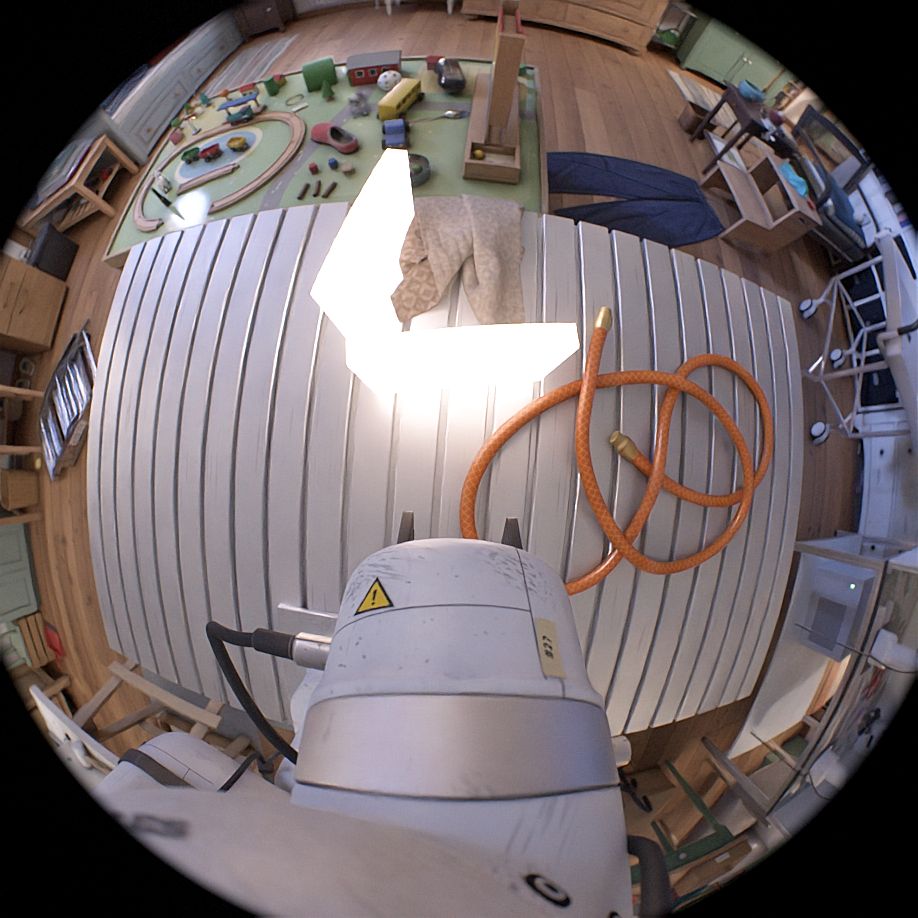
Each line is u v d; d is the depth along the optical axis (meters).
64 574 1.064
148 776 0.086
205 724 0.832
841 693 0.543
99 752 0.364
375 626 0.081
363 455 0.383
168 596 0.366
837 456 1.283
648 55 1.279
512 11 0.381
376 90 0.656
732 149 1.108
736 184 1.023
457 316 0.389
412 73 0.661
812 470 1.266
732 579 0.405
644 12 0.777
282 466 0.378
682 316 0.404
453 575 0.092
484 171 0.631
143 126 0.872
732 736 1.243
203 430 0.375
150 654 0.361
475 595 0.087
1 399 0.857
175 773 0.104
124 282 0.363
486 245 0.362
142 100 0.705
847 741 0.545
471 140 0.614
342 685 0.059
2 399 0.867
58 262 0.931
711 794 1.244
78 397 1.008
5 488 0.822
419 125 0.661
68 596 1.062
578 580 0.383
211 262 0.374
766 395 0.410
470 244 0.369
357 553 0.382
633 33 1.029
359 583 0.098
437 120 0.663
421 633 0.077
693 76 1.299
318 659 0.086
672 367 0.401
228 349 0.375
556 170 1.200
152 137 1.009
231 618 0.372
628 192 1.216
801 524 1.260
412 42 1.186
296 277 0.389
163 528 0.368
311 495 0.380
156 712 0.964
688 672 0.401
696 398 0.379
